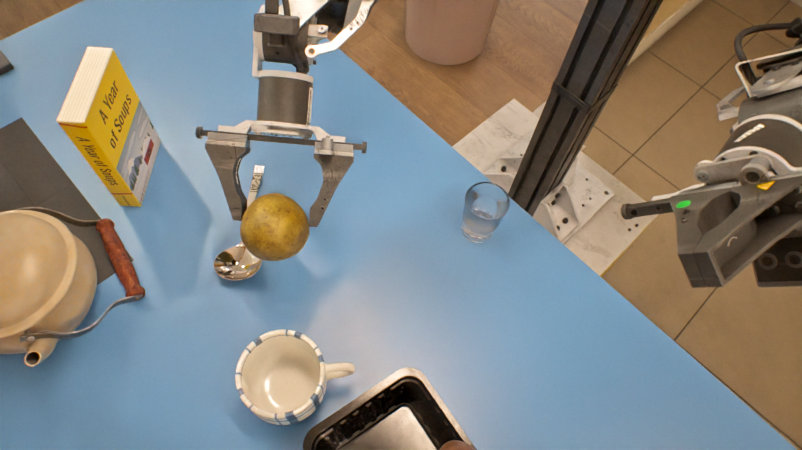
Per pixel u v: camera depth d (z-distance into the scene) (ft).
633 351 2.231
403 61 6.033
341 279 2.309
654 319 4.789
